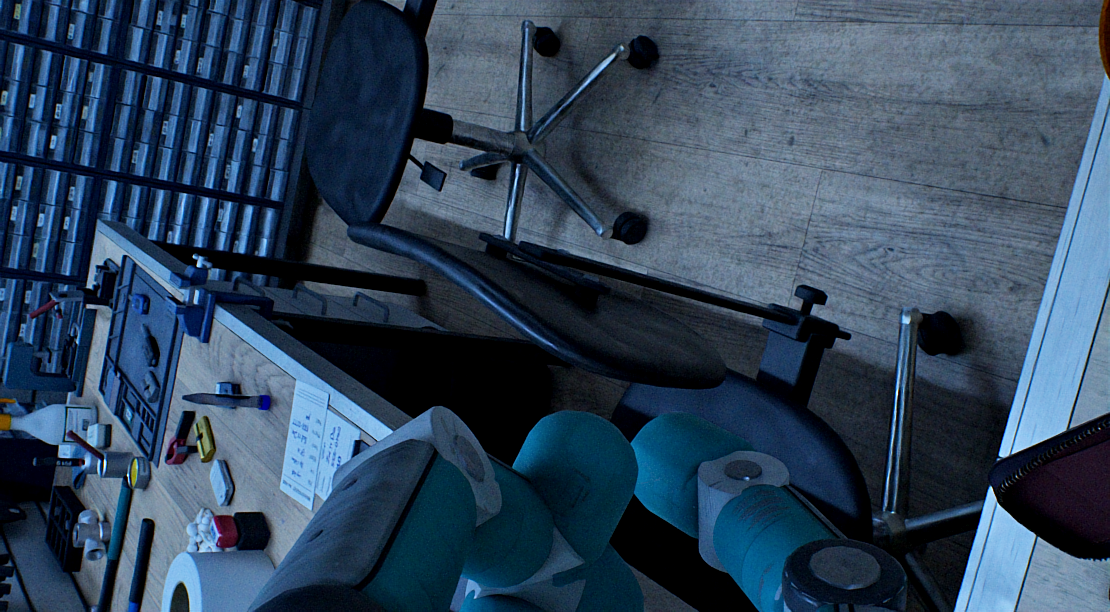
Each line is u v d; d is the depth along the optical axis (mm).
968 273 1553
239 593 1363
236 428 1577
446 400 2397
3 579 2023
